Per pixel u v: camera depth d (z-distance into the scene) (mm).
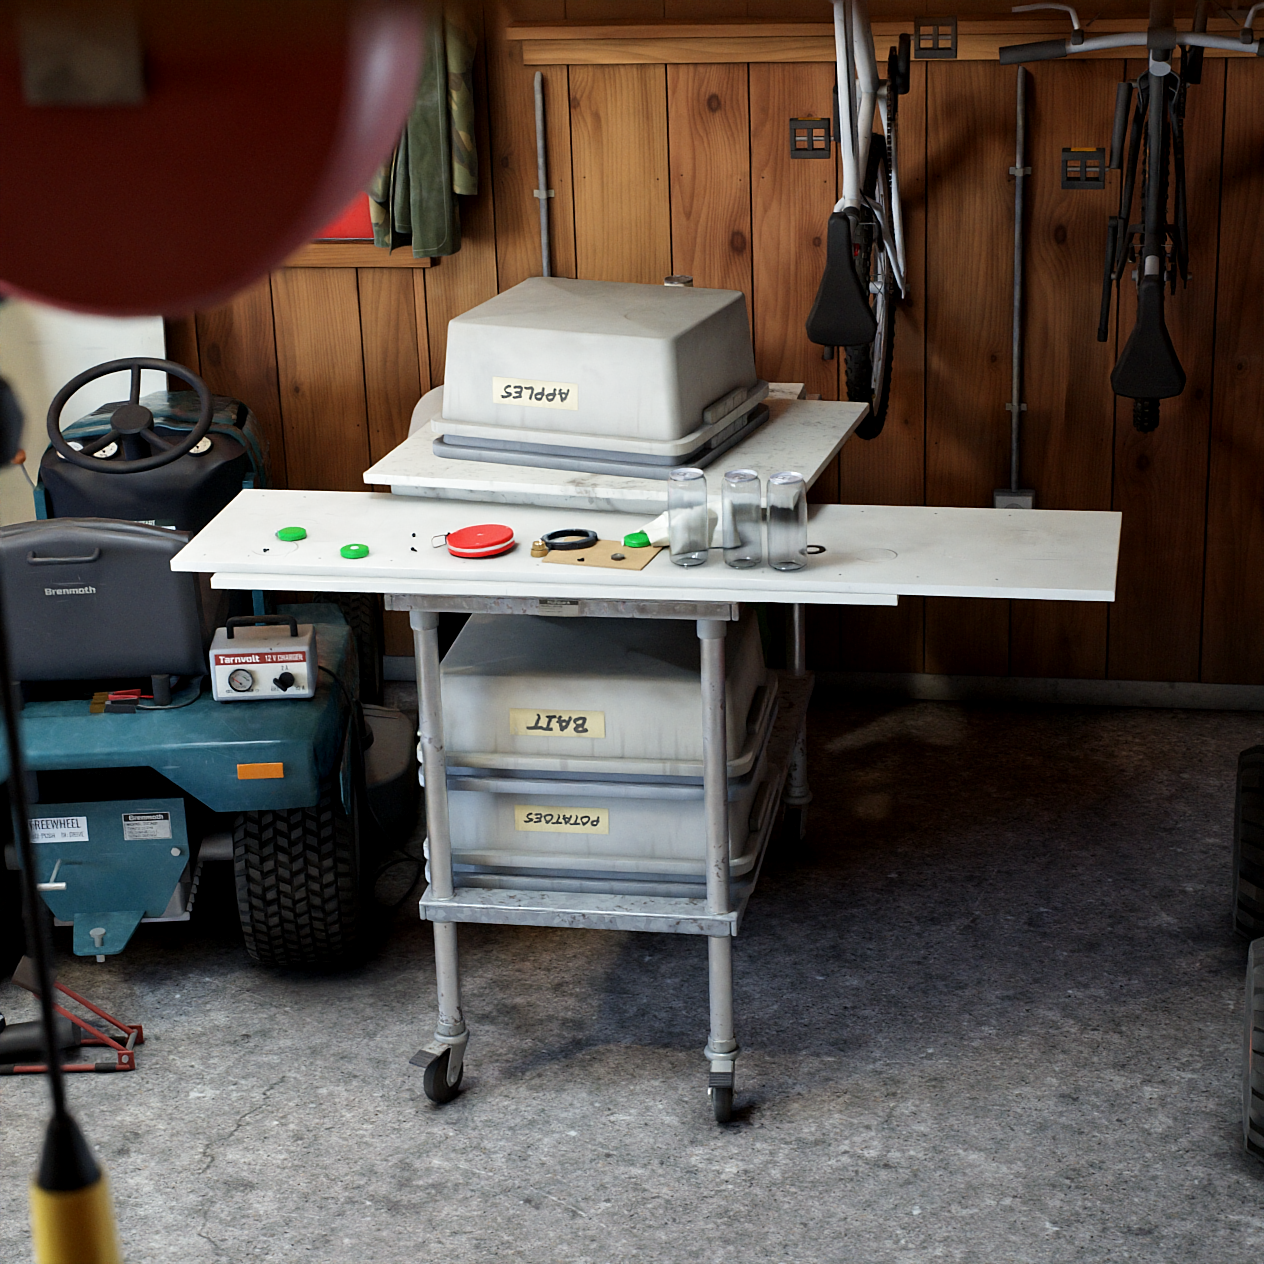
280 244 1009
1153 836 5978
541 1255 4592
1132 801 6150
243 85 988
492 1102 5059
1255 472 6378
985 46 6126
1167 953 5479
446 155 6326
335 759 5386
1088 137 6174
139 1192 4827
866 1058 5148
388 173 6364
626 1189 4767
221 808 5162
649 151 6383
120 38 984
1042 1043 5171
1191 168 6155
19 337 6713
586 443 4931
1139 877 5797
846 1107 4988
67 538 5037
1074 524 4740
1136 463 6426
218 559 4766
